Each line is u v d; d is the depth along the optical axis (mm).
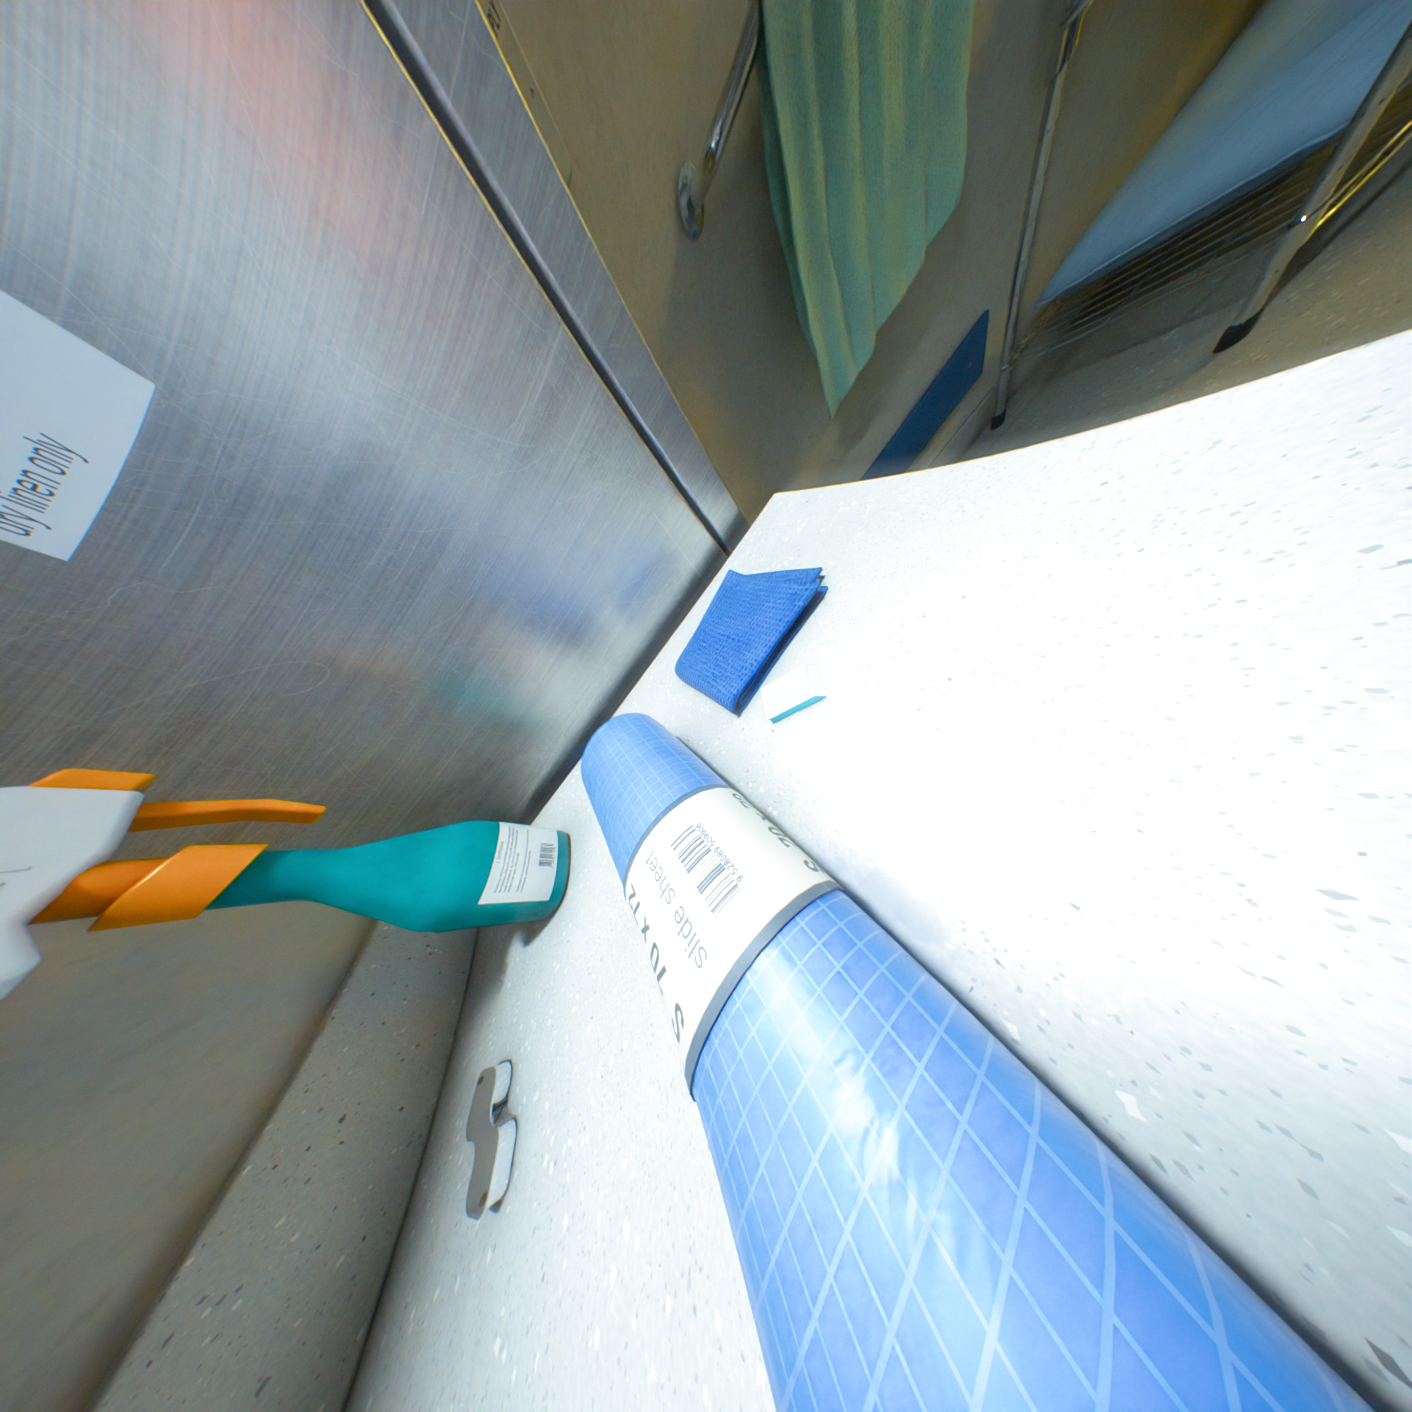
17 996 254
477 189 209
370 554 246
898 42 682
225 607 238
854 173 697
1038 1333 54
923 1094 66
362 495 233
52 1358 207
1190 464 129
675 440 291
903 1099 65
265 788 294
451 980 320
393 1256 235
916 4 675
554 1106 196
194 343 199
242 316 199
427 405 226
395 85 195
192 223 190
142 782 198
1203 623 109
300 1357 213
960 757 129
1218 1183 82
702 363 785
